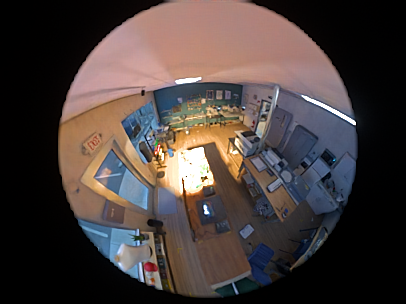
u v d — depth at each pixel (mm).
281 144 3055
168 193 2253
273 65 296
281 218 876
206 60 363
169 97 3883
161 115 4350
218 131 4939
